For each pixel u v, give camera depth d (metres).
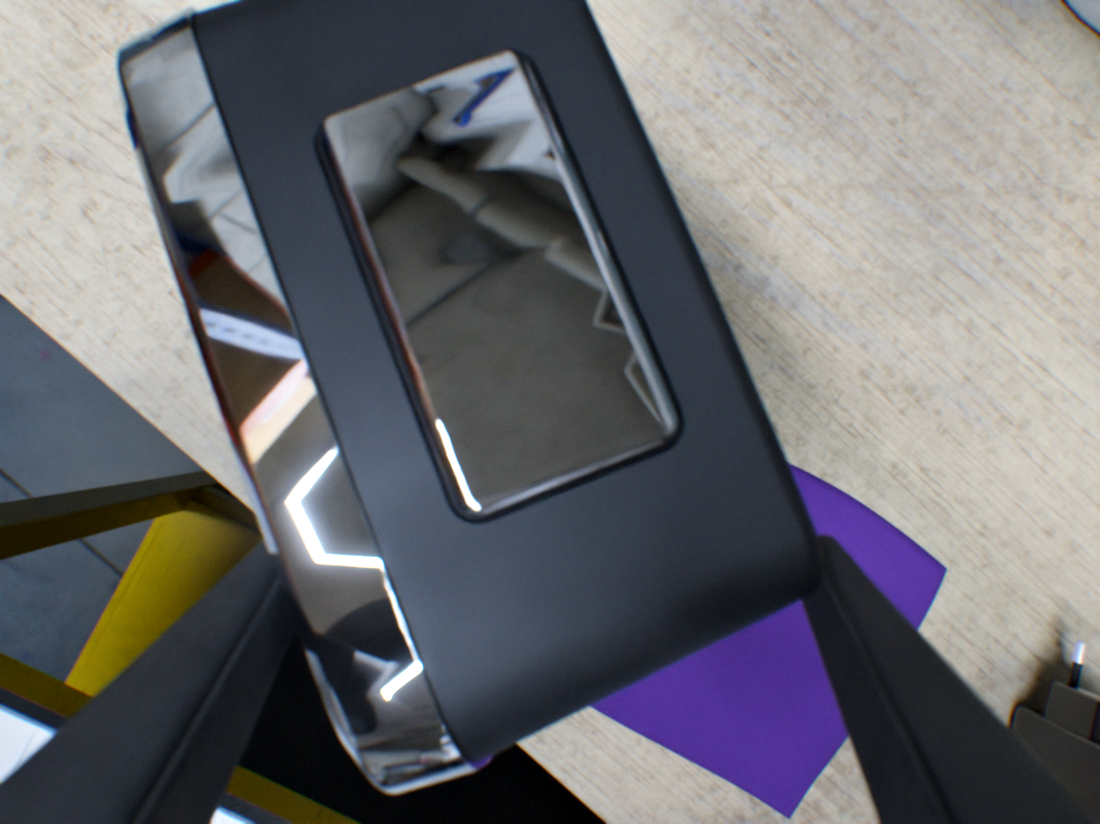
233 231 0.100
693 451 0.096
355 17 0.106
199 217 0.101
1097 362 0.336
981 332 0.333
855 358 0.330
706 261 0.326
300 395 0.097
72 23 0.312
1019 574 0.332
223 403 0.099
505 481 0.093
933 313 0.332
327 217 0.101
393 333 0.096
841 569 0.107
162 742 0.077
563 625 0.095
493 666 0.095
